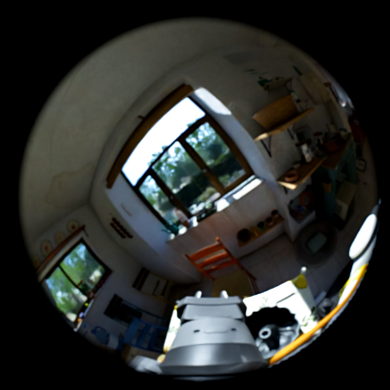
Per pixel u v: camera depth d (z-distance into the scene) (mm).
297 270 585
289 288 224
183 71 427
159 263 1310
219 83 465
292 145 560
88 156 619
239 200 1047
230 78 427
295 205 740
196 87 561
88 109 253
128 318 550
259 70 409
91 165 752
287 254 839
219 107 627
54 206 368
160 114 673
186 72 432
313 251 531
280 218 909
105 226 1238
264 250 1158
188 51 244
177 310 100
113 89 286
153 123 720
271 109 313
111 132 682
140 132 731
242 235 1121
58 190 381
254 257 1188
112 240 1279
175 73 439
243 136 709
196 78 461
